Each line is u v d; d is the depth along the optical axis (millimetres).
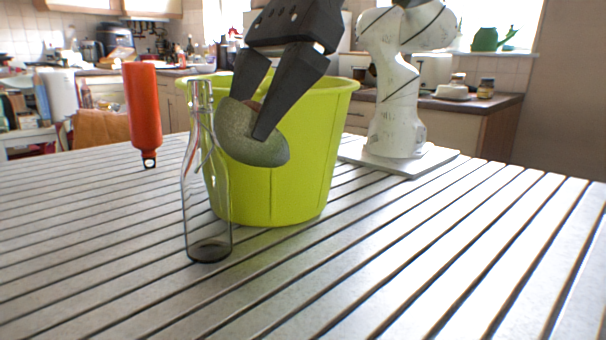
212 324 444
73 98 1951
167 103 3336
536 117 2051
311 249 608
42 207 746
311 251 602
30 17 3271
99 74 3203
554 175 974
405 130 1037
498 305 486
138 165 1005
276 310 469
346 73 2450
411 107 1028
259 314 461
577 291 518
